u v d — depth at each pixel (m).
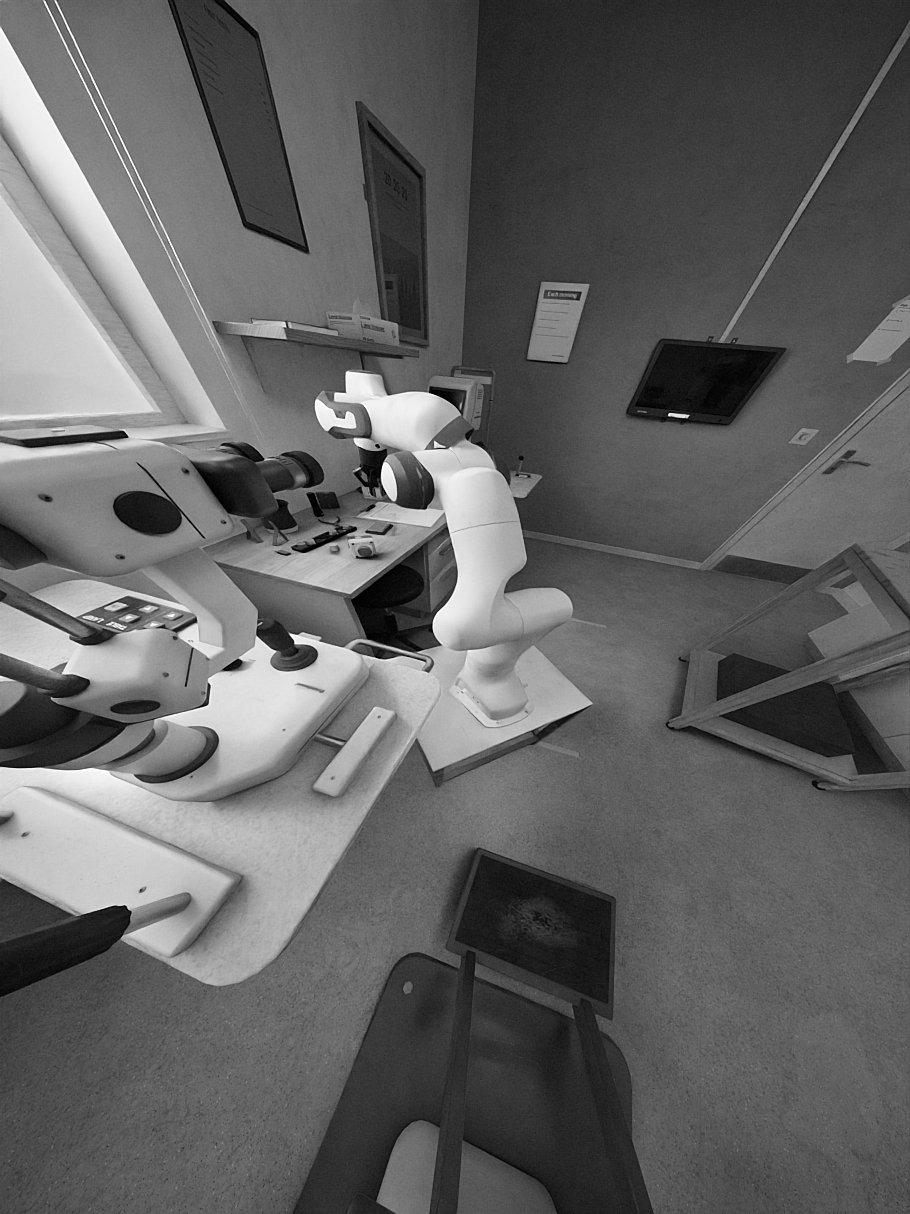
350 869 0.843
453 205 1.241
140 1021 0.630
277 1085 0.587
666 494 2.057
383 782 0.367
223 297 0.714
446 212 1.223
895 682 1.253
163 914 0.236
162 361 0.721
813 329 1.329
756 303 1.316
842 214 1.103
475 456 0.458
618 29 0.965
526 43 1.021
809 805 1.076
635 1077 0.625
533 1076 0.603
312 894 0.285
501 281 1.478
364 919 0.770
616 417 1.788
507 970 0.647
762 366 1.417
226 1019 0.640
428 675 0.498
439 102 1.006
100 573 0.183
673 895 0.855
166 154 0.562
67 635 0.503
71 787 0.337
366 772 0.373
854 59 0.908
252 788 0.350
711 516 2.089
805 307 1.289
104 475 0.165
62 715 0.206
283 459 0.258
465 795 1.013
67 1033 0.612
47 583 0.644
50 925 0.174
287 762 0.347
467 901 0.723
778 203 1.121
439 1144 0.399
